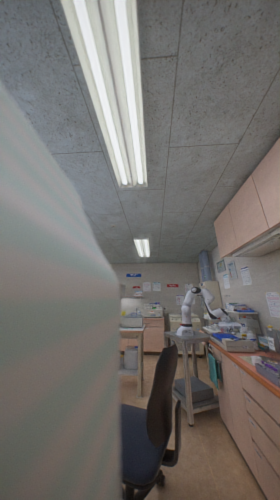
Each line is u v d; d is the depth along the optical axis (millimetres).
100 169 1335
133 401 1871
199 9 596
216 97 856
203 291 2055
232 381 1331
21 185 106
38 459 69
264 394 941
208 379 2391
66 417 91
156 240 2949
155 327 3547
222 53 703
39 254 82
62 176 260
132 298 4453
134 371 2152
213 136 1061
